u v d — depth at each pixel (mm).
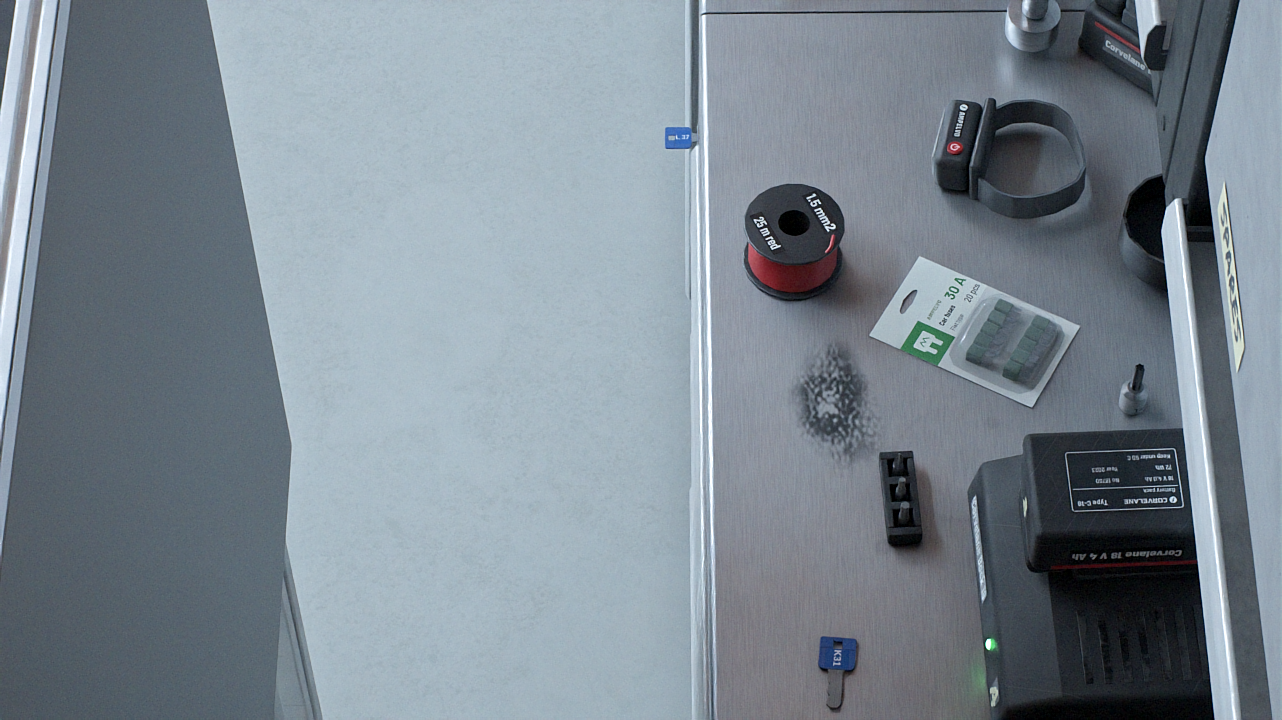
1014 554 2028
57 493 1423
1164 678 1971
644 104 3483
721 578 2071
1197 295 1302
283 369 3299
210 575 1898
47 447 1401
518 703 3084
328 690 3094
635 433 3251
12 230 1401
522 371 3294
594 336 3317
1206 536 1214
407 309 3339
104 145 1549
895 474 2102
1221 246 1236
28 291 1377
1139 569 1999
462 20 3552
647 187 3422
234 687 1997
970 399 2144
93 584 1511
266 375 2170
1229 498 1249
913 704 2019
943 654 2038
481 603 3145
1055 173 2247
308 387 3287
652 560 3169
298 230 3396
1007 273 2200
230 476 1988
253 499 2097
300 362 3304
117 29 1587
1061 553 1968
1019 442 2125
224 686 1953
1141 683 1970
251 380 2092
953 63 2302
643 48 3526
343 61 3522
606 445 3244
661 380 3286
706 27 2323
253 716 2087
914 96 2286
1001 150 2258
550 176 3431
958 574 2070
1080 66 2299
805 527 2091
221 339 1953
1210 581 1204
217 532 1929
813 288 2191
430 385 3286
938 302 2186
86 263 1499
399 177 3433
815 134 2268
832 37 2316
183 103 1804
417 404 3274
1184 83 1310
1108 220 2224
